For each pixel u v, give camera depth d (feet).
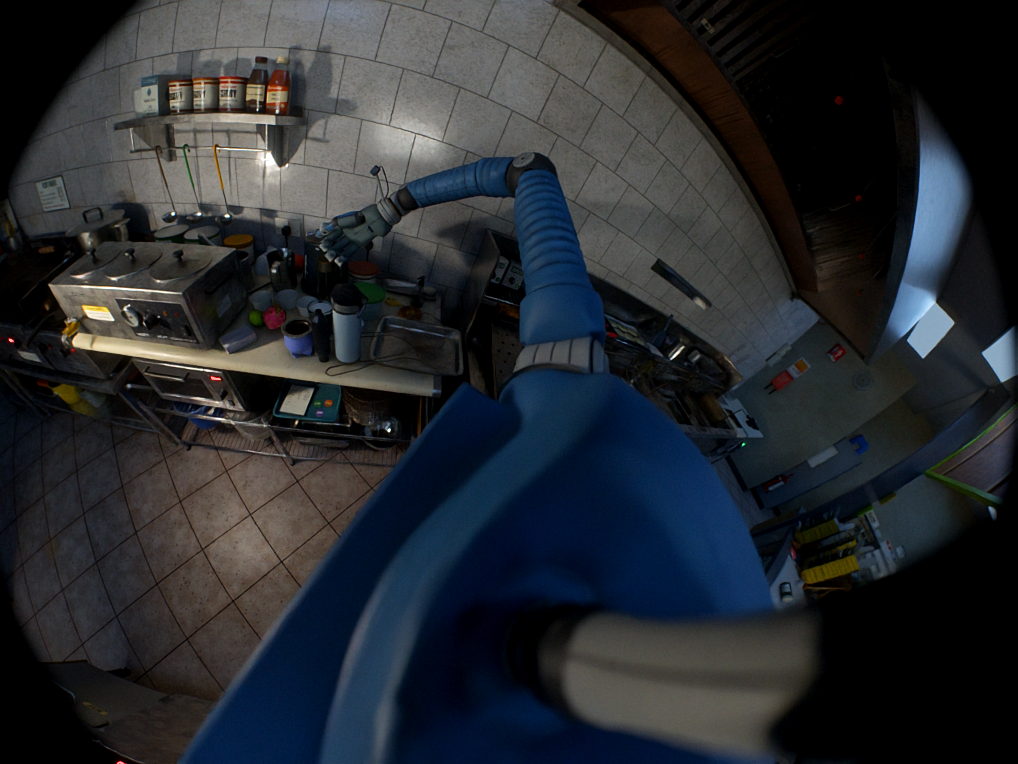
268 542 2.990
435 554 0.335
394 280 3.582
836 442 6.815
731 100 1.480
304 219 2.638
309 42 1.080
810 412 7.422
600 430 0.403
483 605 0.307
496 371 2.976
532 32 1.372
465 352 3.253
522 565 0.366
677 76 1.568
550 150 2.485
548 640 0.223
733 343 6.246
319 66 1.321
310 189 2.368
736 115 1.639
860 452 5.635
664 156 2.487
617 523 0.381
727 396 7.394
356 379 2.329
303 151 1.993
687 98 1.678
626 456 0.390
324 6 0.817
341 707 0.208
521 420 0.758
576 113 2.116
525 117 2.152
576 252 1.113
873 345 2.224
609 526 0.382
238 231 2.437
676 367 5.173
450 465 0.607
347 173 2.350
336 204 2.611
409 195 1.945
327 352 2.206
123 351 1.271
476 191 1.642
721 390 6.585
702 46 1.032
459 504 0.469
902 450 4.347
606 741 0.179
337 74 1.449
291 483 3.703
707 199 2.947
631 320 5.000
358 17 1.019
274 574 2.758
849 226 2.013
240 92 1.076
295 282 2.678
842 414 6.047
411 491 0.529
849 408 5.775
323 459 3.830
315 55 1.214
